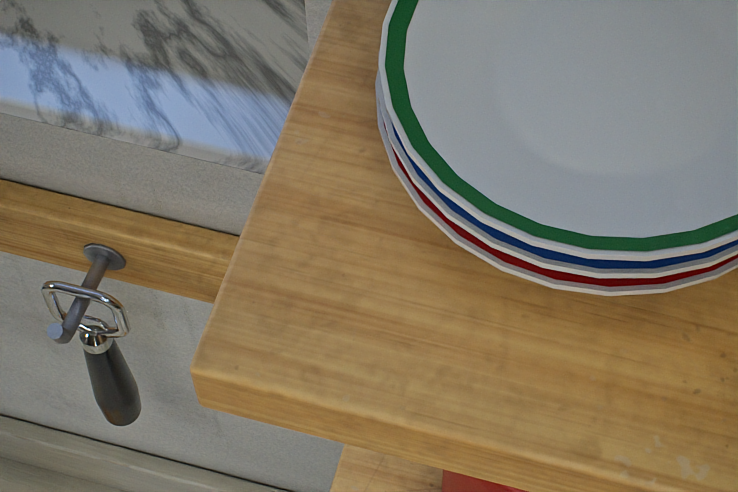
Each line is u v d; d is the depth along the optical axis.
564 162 0.367
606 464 0.351
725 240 0.343
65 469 1.048
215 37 0.667
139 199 0.724
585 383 0.362
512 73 0.382
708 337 0.368
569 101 0.376
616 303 0.373
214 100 0.650
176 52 0.663
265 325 0.371
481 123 0.371
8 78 0.657
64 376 0.942
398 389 0.362
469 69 0.380
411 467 0.630
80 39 0.668
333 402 0.360
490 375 0.363
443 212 0.360
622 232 0.348
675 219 0.350
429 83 0.374
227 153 0.638
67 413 0.995
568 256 0.353
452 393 0.361
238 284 0.377
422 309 0.372
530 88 0.379
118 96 0.652
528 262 0.362
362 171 0.393
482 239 0.356
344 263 0.379
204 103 0.649
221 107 0.648
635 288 0.357
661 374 0.363
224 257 0.718
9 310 0.879
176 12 0.675
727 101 0.374
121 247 0.735
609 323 0.370
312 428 0.374
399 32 0.379
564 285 0.357
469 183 0.356
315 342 0.368
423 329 0.370
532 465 0.356
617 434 0.355
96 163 0.706
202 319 0.817
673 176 0.362
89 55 0.663
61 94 0.653
